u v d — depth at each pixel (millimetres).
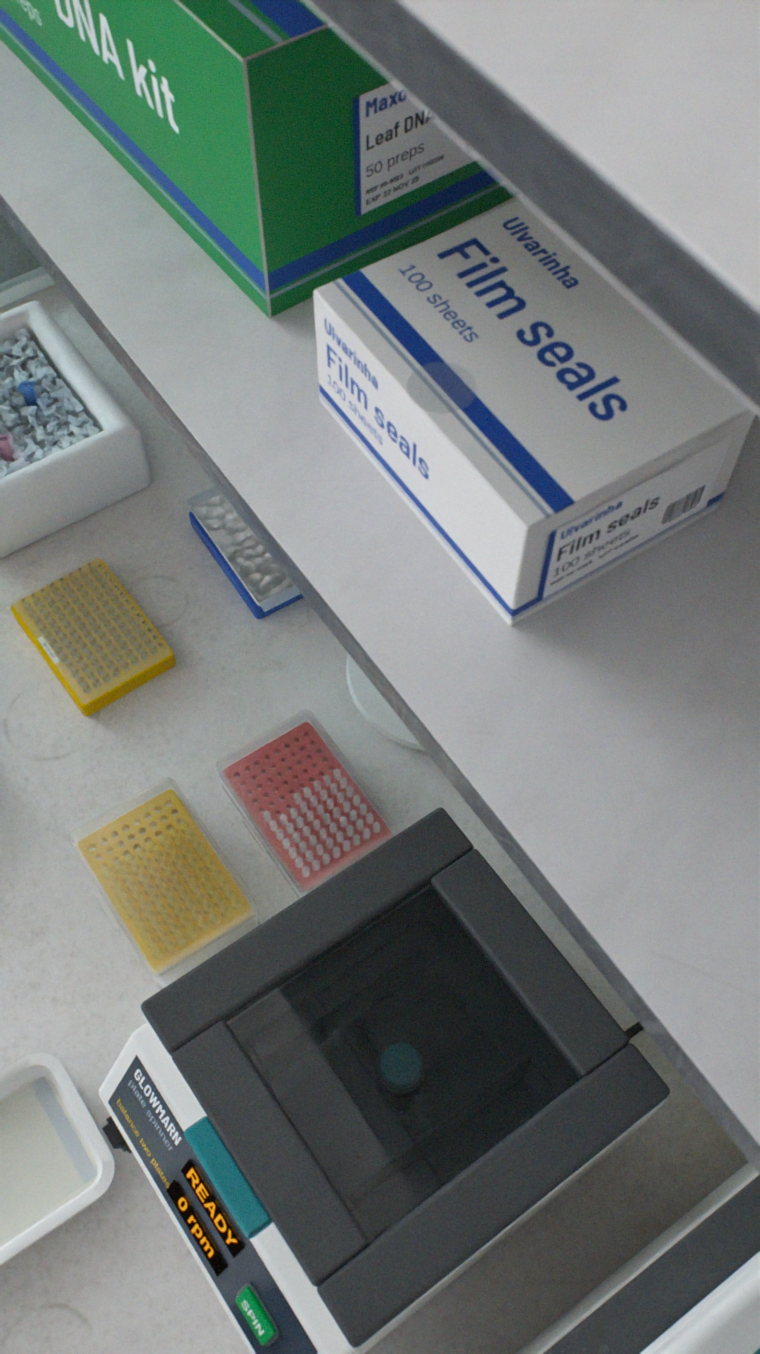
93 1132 837
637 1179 850
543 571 428
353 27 239
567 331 443
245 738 1014
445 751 424
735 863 405
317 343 472
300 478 482
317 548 465
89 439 1070
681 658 445
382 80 469
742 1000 382
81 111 579
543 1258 823
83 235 548
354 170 493
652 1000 382
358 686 1028
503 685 437
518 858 414
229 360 513
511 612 442
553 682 438
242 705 1030
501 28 218
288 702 1032
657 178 198
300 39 432
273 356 515
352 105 469
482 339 440
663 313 203
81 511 1112
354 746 1013
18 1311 799
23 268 1256
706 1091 374
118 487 1117
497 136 217
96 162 574
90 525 1119
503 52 214
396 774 1001
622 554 458
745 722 432
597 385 431
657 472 422
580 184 204
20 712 1021
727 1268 674
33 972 911
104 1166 826
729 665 444
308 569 460
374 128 483
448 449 419
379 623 449
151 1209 832
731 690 439
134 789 988
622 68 213
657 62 214
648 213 195
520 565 416
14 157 574
